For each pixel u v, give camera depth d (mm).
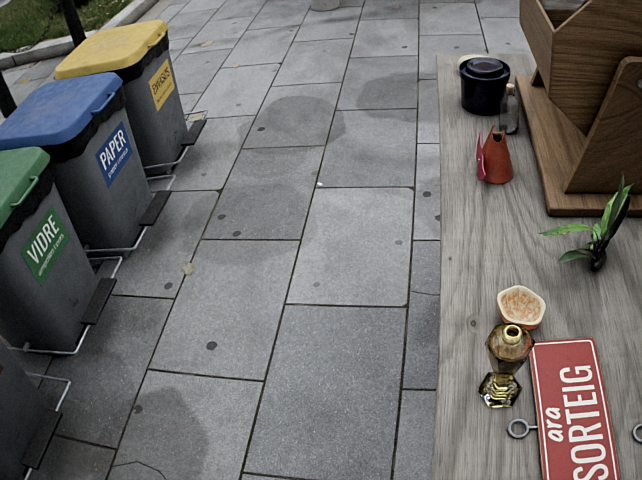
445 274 790
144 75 2107
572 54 714
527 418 599
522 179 918
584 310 697
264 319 1760
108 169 1871
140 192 2117
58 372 1698
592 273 741
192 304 1852
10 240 1400
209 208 2229
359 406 1476
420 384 1497
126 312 1867
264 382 1583
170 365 1670
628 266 737
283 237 2033
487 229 843
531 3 842
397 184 2162
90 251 1980
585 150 782
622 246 767
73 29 3769
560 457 545
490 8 3429
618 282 719
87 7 4677
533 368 640
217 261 1992
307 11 3780
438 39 3123
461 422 613
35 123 1695
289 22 3657
